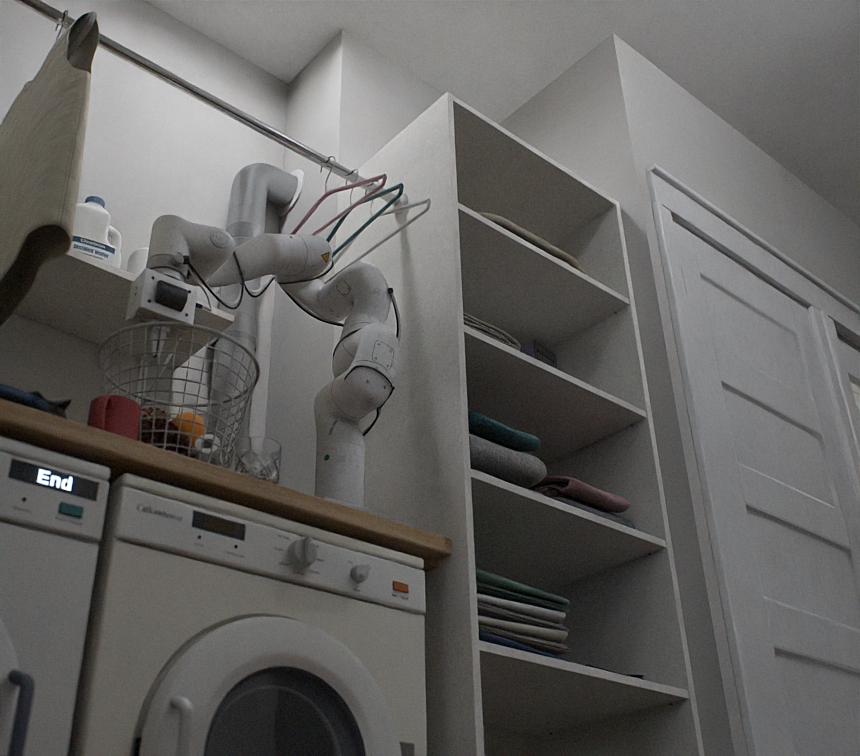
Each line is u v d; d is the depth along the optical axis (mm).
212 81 3066
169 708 1397
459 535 1920
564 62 3257
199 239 1937
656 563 2341
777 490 2648
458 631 1836
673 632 2244
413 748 1655
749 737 2096
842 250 3759
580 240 2921
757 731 2105
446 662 1833
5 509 1390
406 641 1774
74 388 2329
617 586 2406
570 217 2898
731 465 2539
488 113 3439
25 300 2262
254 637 1529
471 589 1853
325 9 3059
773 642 2332
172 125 2879
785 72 3315
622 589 2391
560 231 2951
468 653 1797
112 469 1570
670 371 2528
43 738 1307
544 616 2041
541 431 2557
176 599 1513
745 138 3561
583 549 2331
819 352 3215
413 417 2160
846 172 3734
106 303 2279
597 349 2721
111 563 1468
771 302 3124
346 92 2998
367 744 1587
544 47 3203
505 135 2613
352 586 1736
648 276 2693
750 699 2134
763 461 2686
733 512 2451
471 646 1797
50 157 1585
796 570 2564
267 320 2816
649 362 2590
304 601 1665
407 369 2237
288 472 2485
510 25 3127
